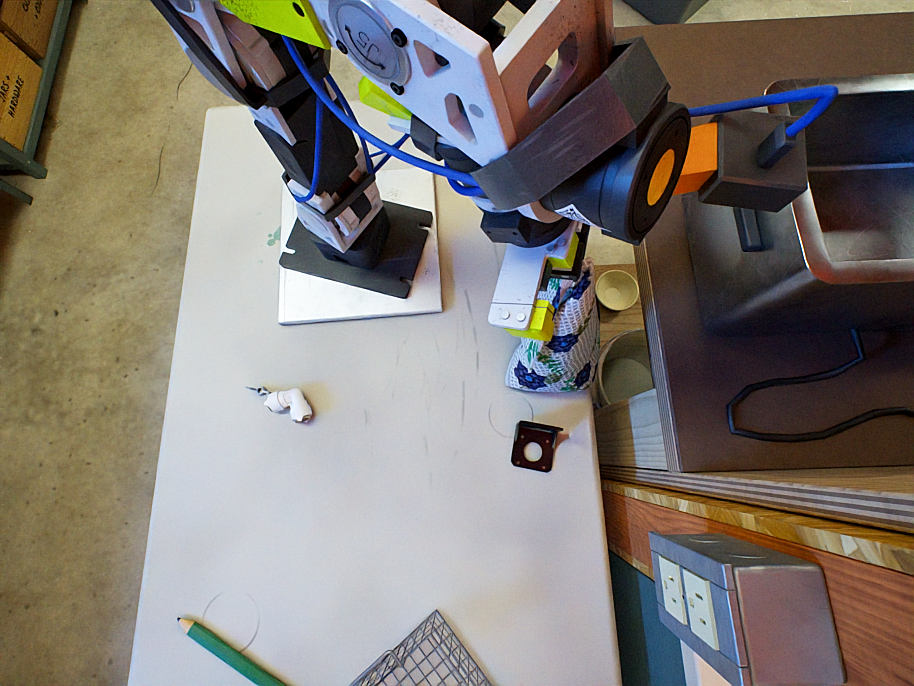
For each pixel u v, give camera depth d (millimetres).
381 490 556
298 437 575
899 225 442
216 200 669
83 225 1506
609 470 702
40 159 1580
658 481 516
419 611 520
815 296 351
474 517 544
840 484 280
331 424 578
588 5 183
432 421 575
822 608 238
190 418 586
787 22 599
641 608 537
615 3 1682
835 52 584
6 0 1470
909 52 581
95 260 1471
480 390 584
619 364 1176
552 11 169
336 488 558
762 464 456
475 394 583
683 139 198
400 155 244
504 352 596
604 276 1208
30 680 1164
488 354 596
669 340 492
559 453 561
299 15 198
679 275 511
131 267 1461
